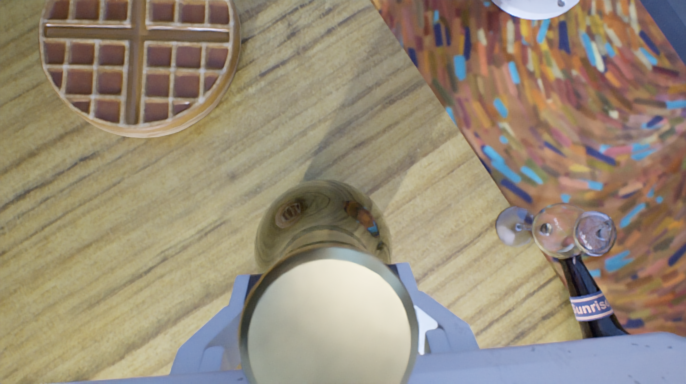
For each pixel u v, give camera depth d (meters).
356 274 0.061
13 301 0.344
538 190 0.370
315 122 0.365
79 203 0.352
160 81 0.325
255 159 0.361
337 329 0.061
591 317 0.330
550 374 0.088
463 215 0.365
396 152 0.367
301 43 0.370
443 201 0.365
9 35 0.359
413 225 0.363
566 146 0.374
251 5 0.370
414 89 0.371
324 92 0.368
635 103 0.380
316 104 0.367
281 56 0.368
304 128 0.365
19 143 0.353
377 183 0.364
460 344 0.105
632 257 0.370
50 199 0.351
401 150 0.367
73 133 0.356
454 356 0.094
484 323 0.359
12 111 0.355
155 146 0.358
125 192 0.354
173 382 0.091
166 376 0.093
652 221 0.373
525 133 0.374
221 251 0.354
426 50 0.375
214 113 0.362
